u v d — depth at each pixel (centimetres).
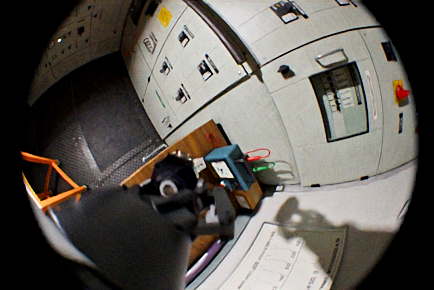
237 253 32.4
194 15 27.5
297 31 16.9
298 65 22.9
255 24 21.9
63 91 32.5
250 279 19.0
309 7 9.0
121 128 88.3
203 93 49.0
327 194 31.6
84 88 55.9
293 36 18.6
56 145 30.1
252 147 51.9
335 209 23.8
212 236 39.0
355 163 21.9
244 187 37.6
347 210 19.2
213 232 6.6
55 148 28.6
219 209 7.6
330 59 15.7
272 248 27.3
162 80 60.8
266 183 58.5
